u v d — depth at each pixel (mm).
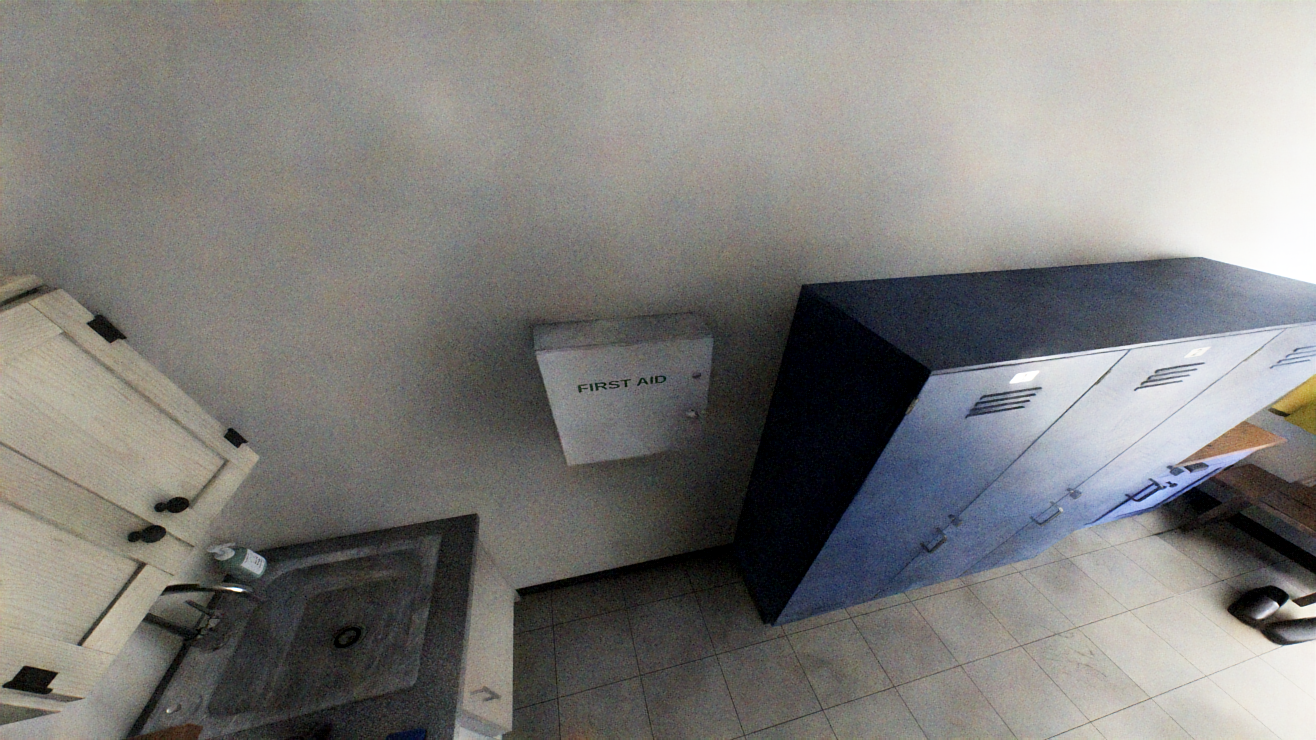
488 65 631
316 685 1115
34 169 592
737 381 1276
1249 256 1469
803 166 857
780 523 1489
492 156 714
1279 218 1359
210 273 734
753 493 1693
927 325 876
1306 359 1112
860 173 898
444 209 753
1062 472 1281
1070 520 1750
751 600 1993
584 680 1699
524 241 827
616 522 1708
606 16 624
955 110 852
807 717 1618
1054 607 2008
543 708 1617
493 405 1107
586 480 1449
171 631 958
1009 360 762
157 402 777
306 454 1070
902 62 765
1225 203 1246
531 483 1385
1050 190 1053
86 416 670
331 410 995
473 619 1303
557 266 880
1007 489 1268
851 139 842
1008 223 1096
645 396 1019
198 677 995
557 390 936
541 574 1875
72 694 580
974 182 983
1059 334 858
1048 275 1171
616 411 1032
